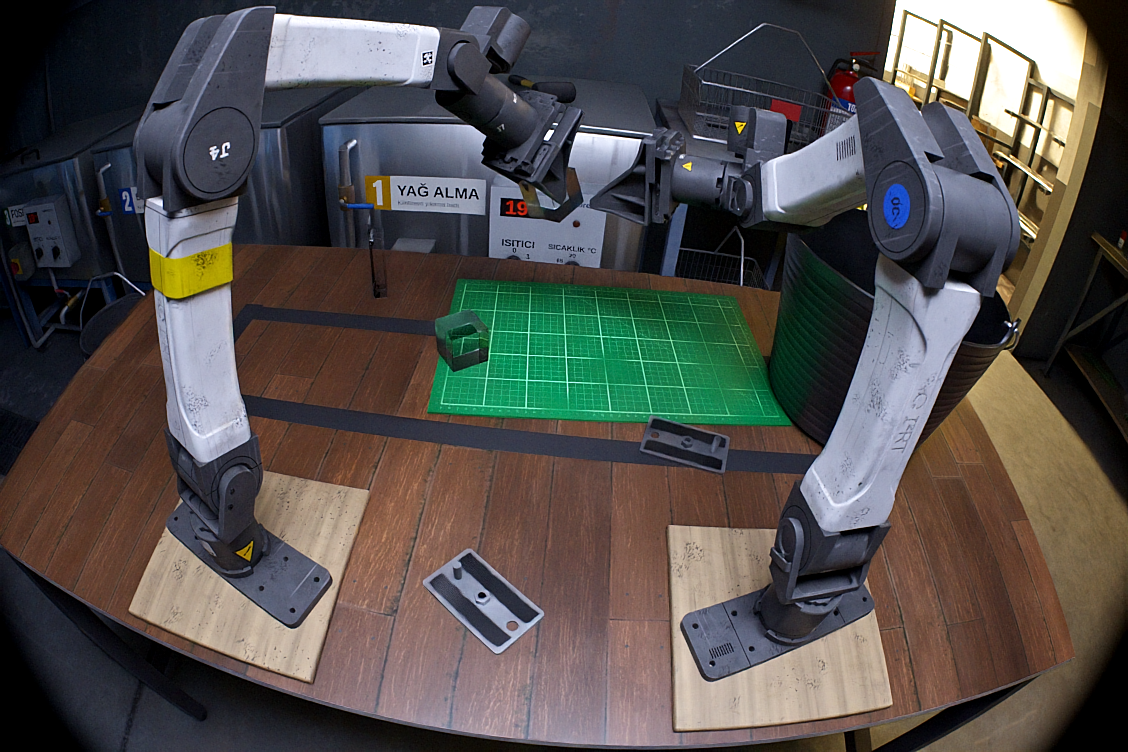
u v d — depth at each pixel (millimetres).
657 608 489
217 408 367
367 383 691
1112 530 1392
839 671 422
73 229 1324
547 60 1746
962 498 604
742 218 528
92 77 1623
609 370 747
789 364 669
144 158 273
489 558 519
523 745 978
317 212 1486
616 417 680
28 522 419
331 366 709
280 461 577
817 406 639
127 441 556
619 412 687
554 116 579
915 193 255
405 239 1359
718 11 1585
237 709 913
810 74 1686
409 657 428
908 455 341
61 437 534
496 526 549
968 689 391
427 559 510
